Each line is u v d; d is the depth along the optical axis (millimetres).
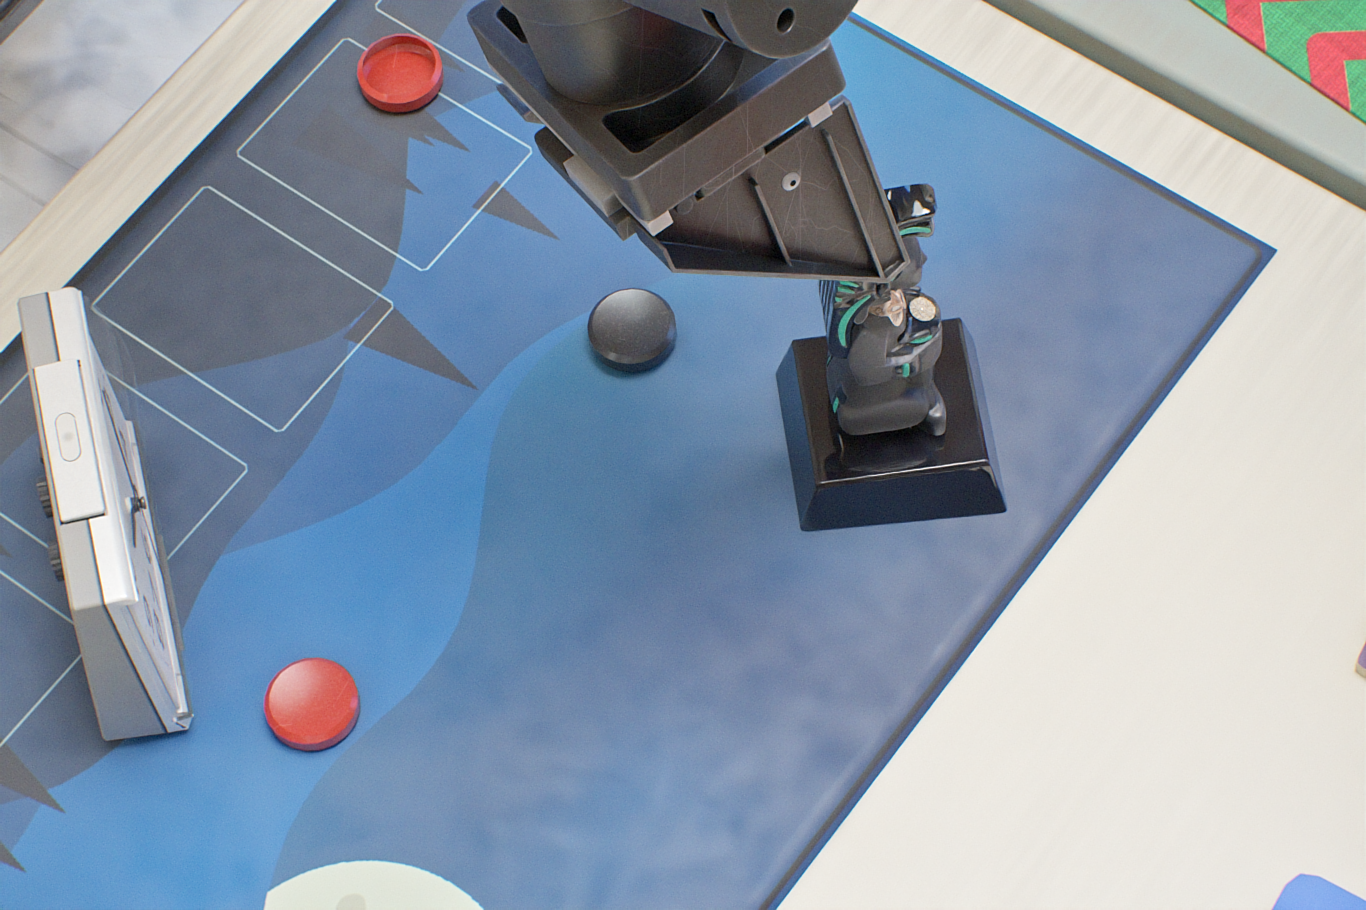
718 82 900
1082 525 1090
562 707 1065
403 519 1102
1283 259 1136
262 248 1159
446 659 1076
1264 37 1180
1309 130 1162
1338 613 1069
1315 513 1087
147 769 1062
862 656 1068
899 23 1195
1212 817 1036
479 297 1144
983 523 1090
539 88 908
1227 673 1060
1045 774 1046
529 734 1061
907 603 1077
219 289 1152
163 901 1039
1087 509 1092
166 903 1039
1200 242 1139
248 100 1191
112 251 1162
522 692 1068
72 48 1307
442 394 1126
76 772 1063
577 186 918
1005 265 1139
